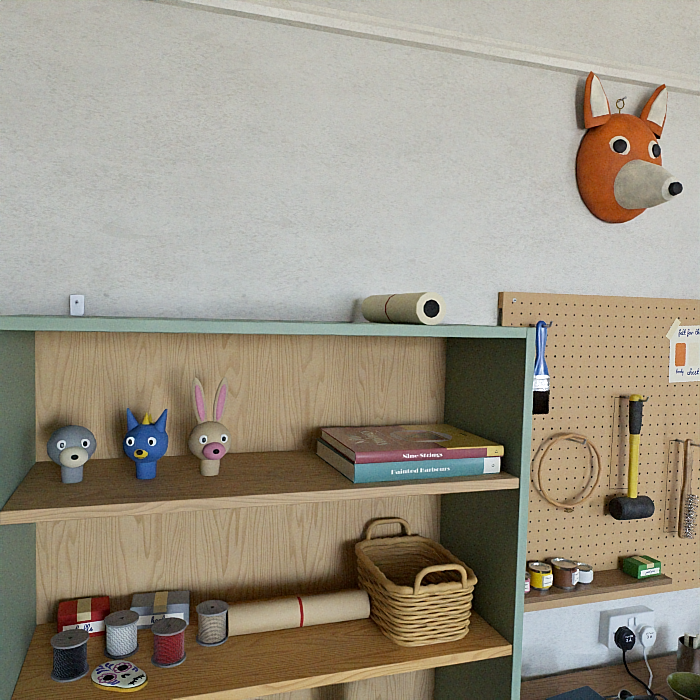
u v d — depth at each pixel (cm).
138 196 125.2
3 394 91.9
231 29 128.6
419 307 109.4
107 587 125.2
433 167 144.5
